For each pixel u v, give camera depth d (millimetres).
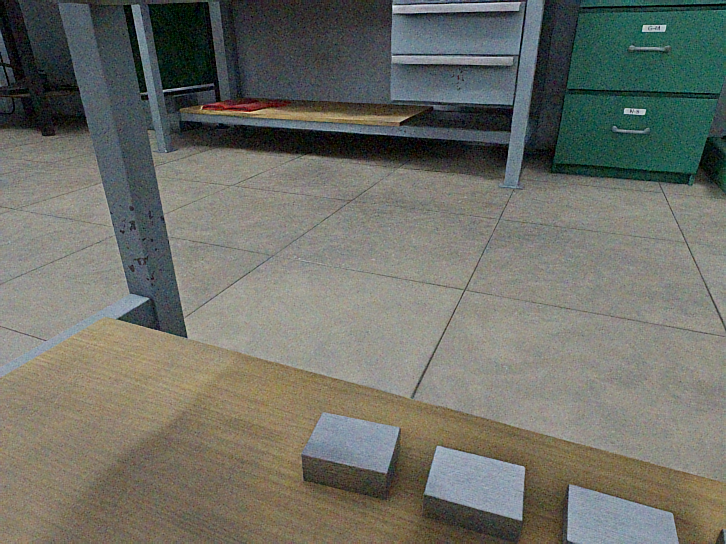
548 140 2367
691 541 347
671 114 1738
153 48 2215
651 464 409
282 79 2779
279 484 393
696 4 1591
